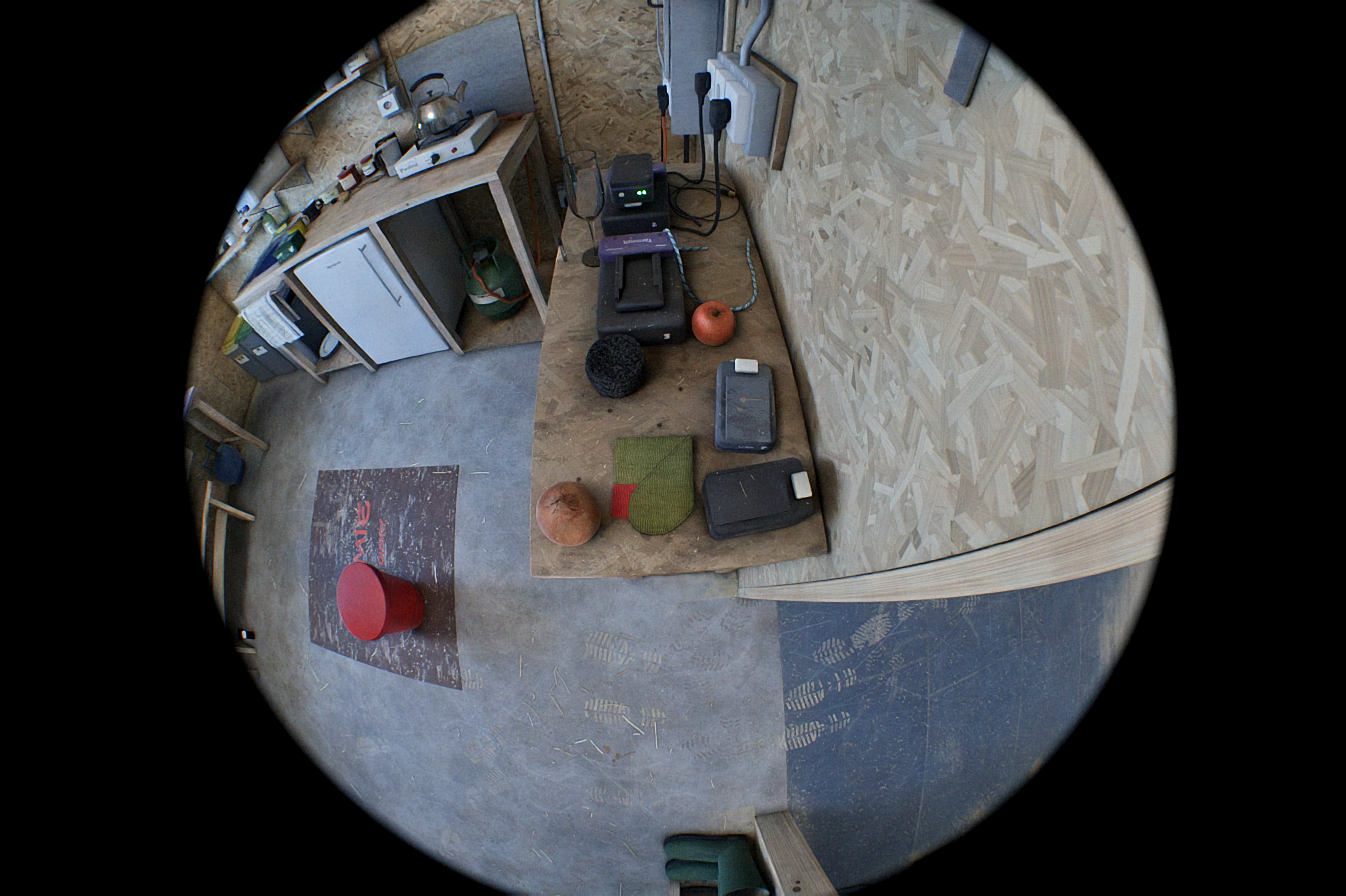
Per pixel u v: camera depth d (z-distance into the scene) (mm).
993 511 178
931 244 212
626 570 443
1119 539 77
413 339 1431
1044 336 128
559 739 975
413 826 657
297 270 852
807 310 485
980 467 193
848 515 407
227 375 1248
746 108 389
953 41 96
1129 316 69
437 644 1085
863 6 148
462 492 1333
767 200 570
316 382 1558
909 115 179
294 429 1433
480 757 905
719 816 843
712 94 507
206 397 1037
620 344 509
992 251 154
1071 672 885
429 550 1233
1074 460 113
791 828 710
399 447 1403
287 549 1157
